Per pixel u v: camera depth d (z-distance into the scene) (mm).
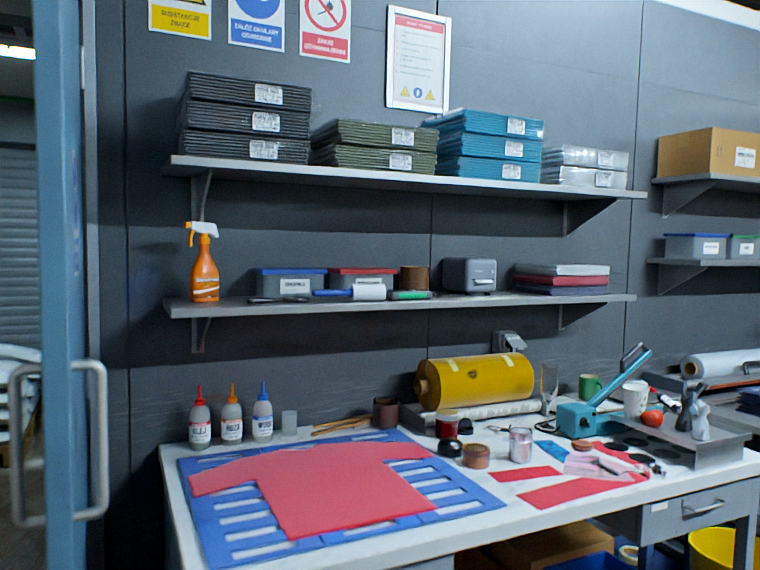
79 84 1526
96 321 1601
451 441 1658
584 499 1398
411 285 1882
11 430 1053
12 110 4429
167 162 1459
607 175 2008
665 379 2455
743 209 2788
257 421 1716
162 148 1641
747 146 2341
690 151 2336
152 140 1628
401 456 1620
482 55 2077
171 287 1682
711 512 1632
